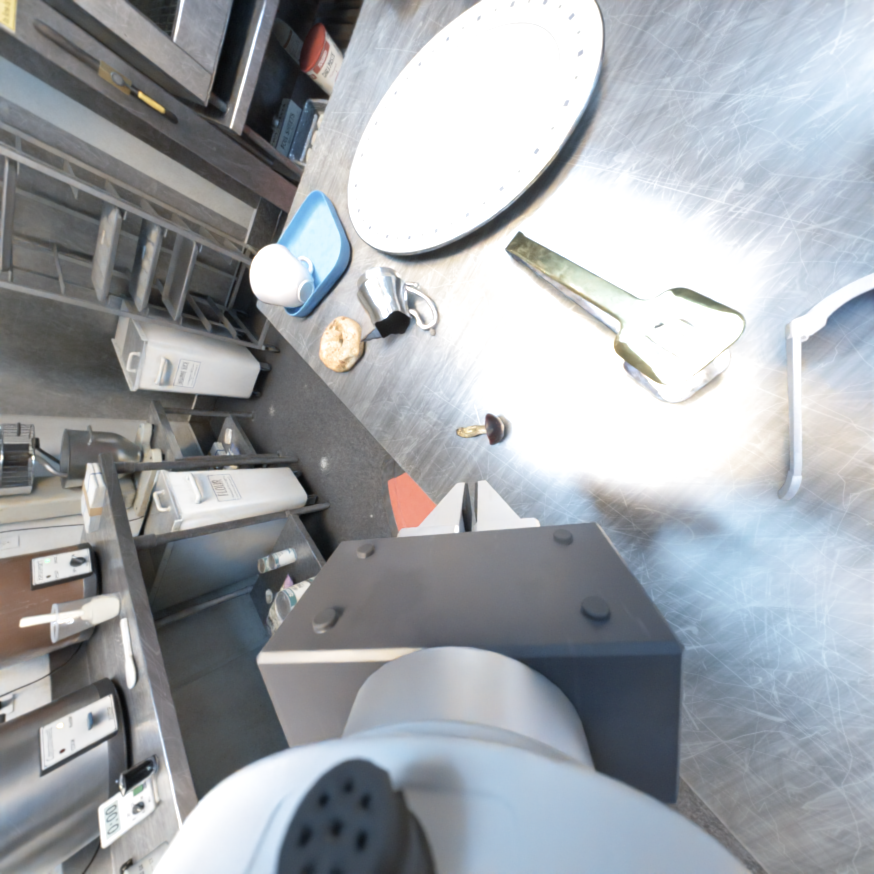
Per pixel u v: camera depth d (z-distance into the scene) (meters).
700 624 0.241
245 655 1.628
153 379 1.777
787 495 0.209
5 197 1.162
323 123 0.547
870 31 0.204
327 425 1.902
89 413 2.271
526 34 0.316
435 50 0.377
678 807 0.910
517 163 0.312
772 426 0.223
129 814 0.744
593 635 0.064
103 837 0.712
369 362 0.460
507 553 0.093
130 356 1.680
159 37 1.117
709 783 0.235
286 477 1.837
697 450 0.246
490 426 0.311
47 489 1.594
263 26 1.245
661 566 0.256
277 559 1.509
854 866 0.196
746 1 0.238
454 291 0.380
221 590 1.819
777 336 0.223
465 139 0.367
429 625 0.072
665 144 0.264
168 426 1.823
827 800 0.203
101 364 2.148
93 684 1.000
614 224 0.284
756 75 0.234
